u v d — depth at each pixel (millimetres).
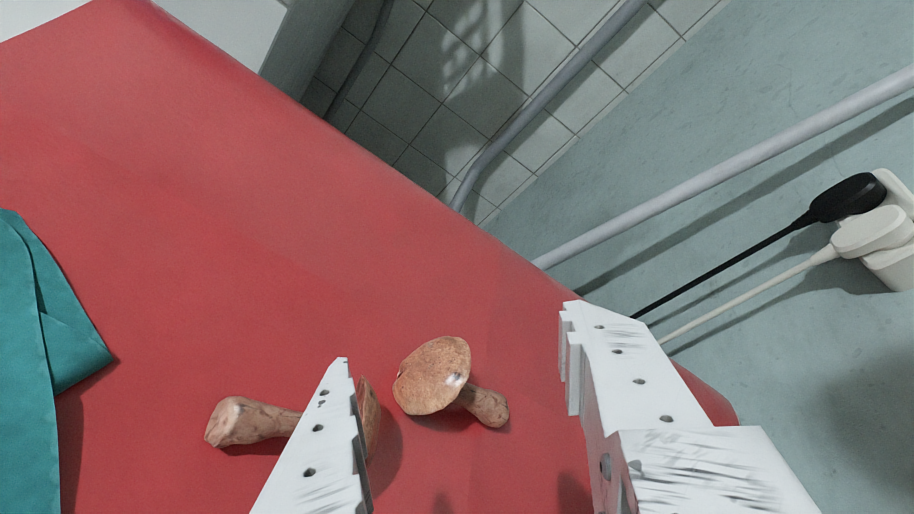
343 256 246
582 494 256
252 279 209
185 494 155
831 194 503
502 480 230
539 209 1230
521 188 1380
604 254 896
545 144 1280
